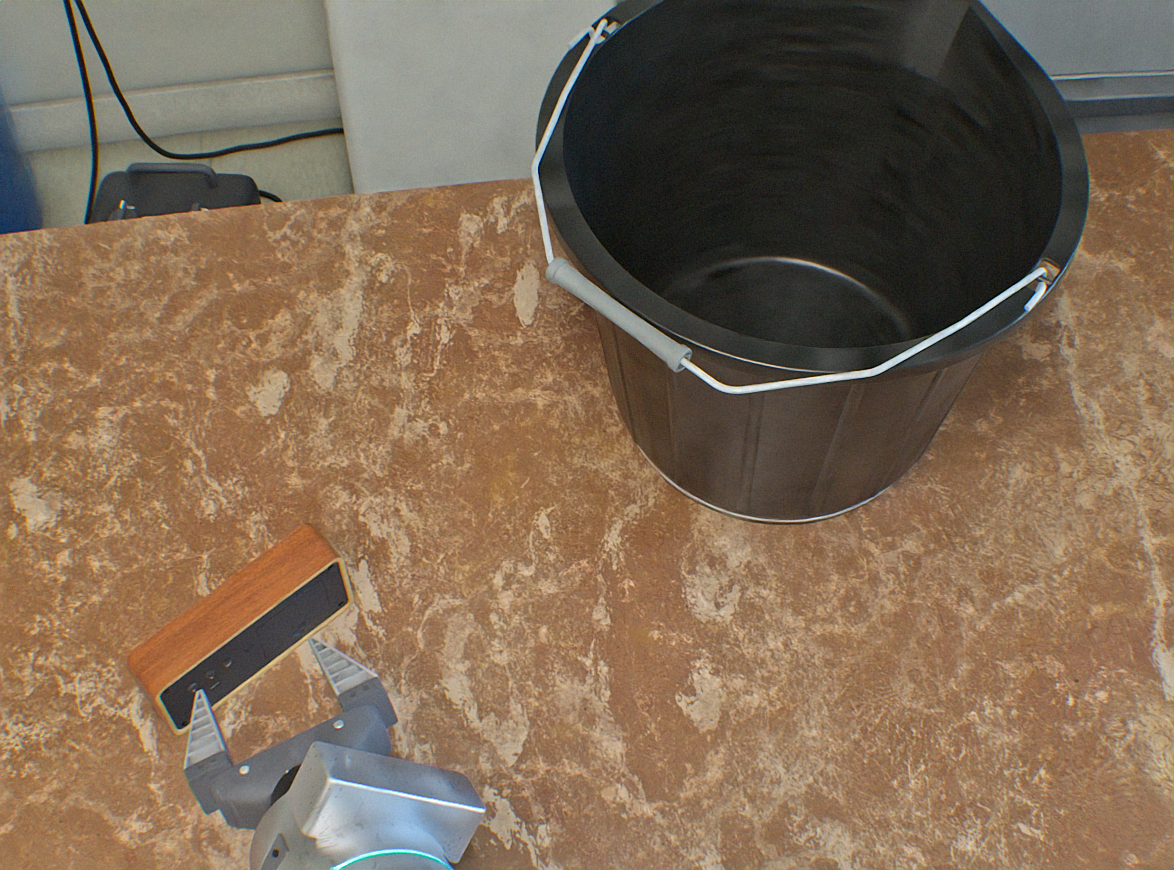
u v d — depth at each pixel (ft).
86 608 3.574
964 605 3.603
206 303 4.030
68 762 3.377
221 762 3.018
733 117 3.705
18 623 3.550
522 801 3.353
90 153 7.437
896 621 3.582
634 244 3.785
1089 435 3.847
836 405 3.103
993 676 3.511
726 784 3.377
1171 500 3.752
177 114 7.385
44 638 3.532
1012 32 4.571
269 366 3.929
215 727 3.118
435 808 2.707
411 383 3.906
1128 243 4.168
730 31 3.517
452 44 5.625
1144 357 3.972
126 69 7.152
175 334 3.978
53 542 3.662
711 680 3.504
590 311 4.025
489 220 4.177
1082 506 3.742
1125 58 4.708
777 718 3.457
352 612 3.580
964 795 3.364
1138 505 3.744
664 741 3.428
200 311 4.016
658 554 3.666
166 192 6.231
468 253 4.119
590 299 2.951
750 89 3.653
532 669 3.513
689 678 3.506
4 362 3.931
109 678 3.484
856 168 3.785
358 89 5.749
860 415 3.159
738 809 3.348
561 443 3.820
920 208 3.734
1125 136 4.373
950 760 3.407
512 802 3.351
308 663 3.513
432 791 2.726
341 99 5.811
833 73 3.611
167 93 7.264
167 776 3.366
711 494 3.592
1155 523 3.719
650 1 3.370
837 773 3.391
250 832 3.305
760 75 3.626
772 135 3.763
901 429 3.304
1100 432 3.852
